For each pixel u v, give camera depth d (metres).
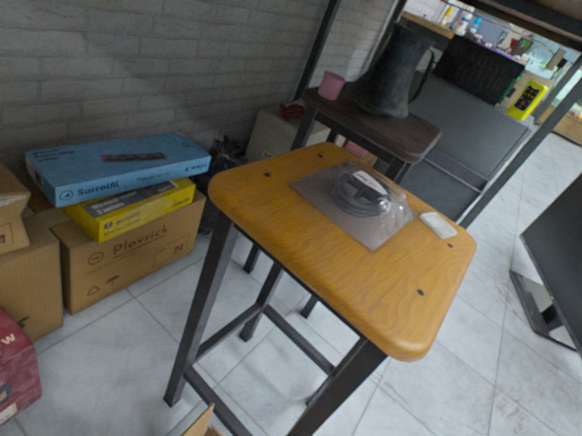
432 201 1.360
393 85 0.730
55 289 0.675
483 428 0.931
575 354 1.322
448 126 1.419
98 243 0.711
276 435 0.741
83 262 0.710
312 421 0.445
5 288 0.580
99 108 0.829
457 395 0.985
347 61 1.746
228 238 0.439
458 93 1.361
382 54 0.735
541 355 1.248
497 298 1.430
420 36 0.675
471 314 1.290
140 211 0.737
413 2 1.970
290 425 0.766
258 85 1.275
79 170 0.673
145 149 0.803
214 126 1.213
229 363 0.827
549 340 1.333
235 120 1.290
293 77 1.432
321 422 0.435
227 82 1.132
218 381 0.786
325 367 0.739
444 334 1.158
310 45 1.392
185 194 0.839
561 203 1.641
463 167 1.416
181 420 0.701
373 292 0.341
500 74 1.338
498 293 1.462
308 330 0.979
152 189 0.780
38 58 0.667
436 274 0.403
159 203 0.775
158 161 0.785
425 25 1.862
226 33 1.005
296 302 1.043
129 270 0.852
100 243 0.716
